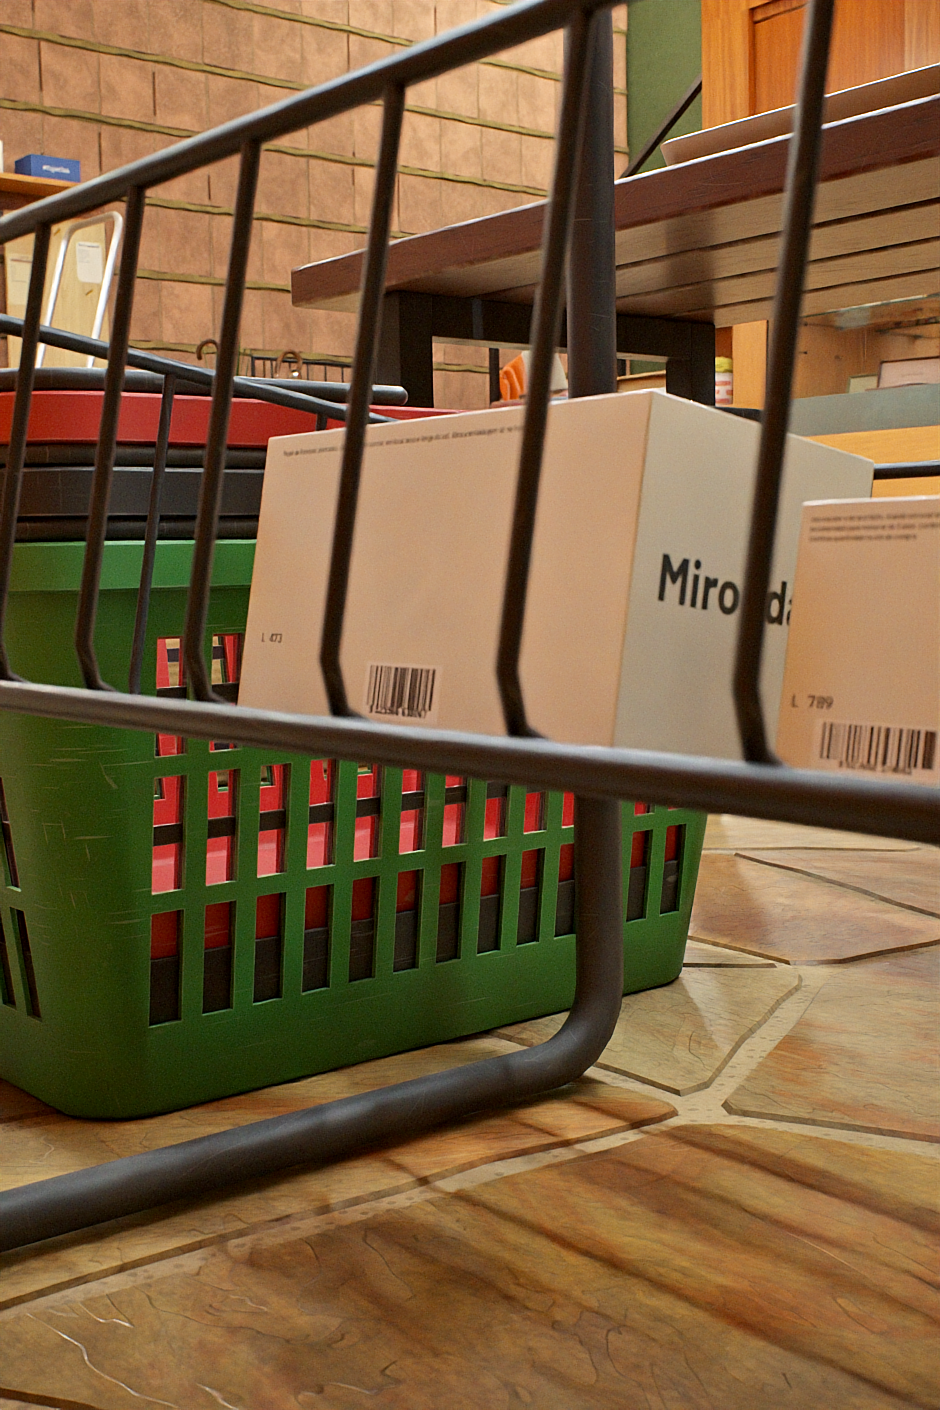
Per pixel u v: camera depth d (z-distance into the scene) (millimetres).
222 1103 674
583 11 235
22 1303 501
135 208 340
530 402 234
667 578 386
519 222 1025
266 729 277
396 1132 618
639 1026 773
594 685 384
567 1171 593
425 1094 626
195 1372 451
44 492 579
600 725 381
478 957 754
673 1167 595
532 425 234
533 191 8711
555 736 392
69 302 7047
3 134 6862
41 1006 655
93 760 614
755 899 1049
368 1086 692
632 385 5134
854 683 345
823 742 349
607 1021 683
